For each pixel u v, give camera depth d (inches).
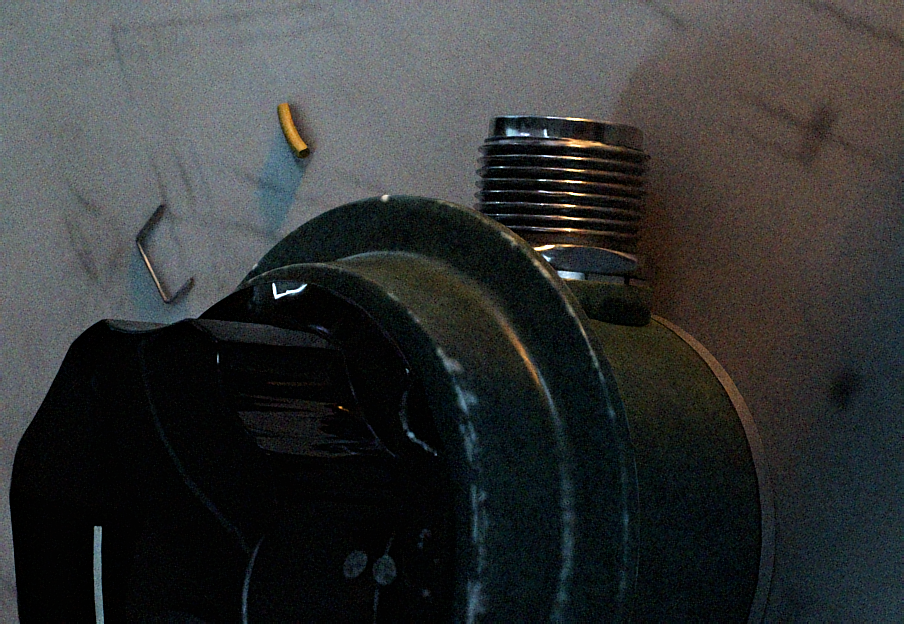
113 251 11.01
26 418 11.39
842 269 8.15
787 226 8.33
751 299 8.41
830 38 8.26
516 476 7.27
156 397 7.12
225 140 10.50
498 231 7.69
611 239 8.36
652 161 8.78
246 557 6.86
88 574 7.22
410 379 7.27
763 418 8.34
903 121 8.02
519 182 8.33
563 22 9.14
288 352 7.25
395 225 8.03
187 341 7.13
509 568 7.22
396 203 8.03
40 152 11.47
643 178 8.45
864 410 8.05
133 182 10.94
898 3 8.07
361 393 7.35
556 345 7.48
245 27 10.46
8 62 11.71
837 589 8.07
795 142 8.33
